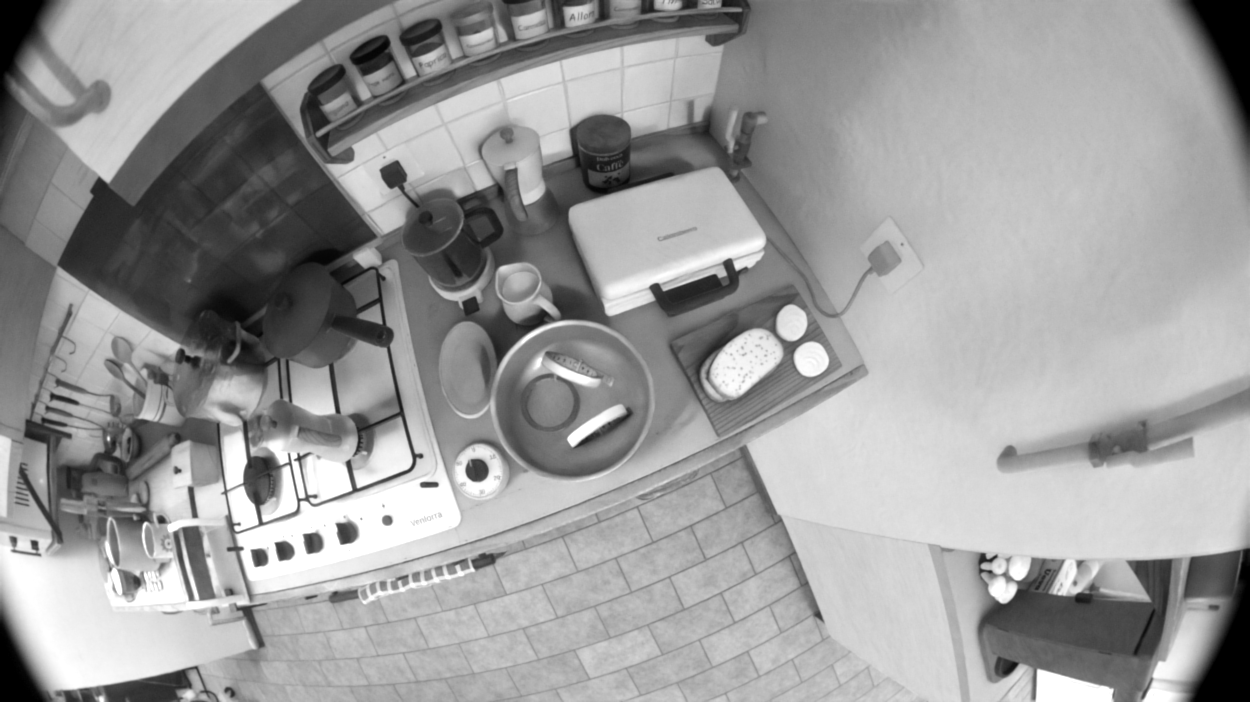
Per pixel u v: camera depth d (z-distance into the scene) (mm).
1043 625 250
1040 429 255
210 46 71
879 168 387
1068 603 233
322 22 104
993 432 332
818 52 369
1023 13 104
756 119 540
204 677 852
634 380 558
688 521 1324
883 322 497
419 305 619
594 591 1247
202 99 90
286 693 964
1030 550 265
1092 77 78
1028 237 223
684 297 566
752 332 545
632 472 531
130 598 330
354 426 505
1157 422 93
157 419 458
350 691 1034
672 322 599
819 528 945
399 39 334
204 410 403
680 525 1320
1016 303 262
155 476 479
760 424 547
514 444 492
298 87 308
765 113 542
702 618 1202
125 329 347
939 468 448
